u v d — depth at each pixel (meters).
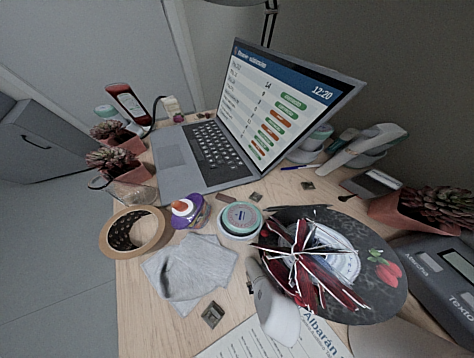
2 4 0.631
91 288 0.738
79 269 0.792
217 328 0.178
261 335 0.172
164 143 0.383
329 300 0.149
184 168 0.326
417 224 0.198
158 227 0.214
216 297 0.196
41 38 0.747
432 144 0.247
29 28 0.708
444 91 0.212
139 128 0.420
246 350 0.165
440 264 0.175
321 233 0.187
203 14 0.684
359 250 0.159
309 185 0.288
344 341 0.168
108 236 0.209
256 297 0.105
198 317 0.185
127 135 0.373
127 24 0.809
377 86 0.273
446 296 0.158
